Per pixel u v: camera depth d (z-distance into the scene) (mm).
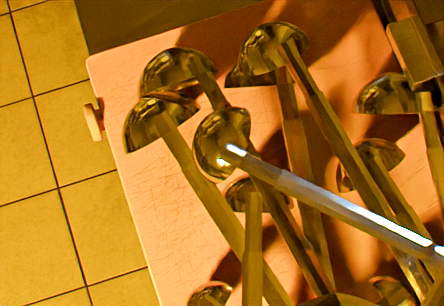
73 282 2001
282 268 1112
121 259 2020
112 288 1995
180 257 1120
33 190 2087
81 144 2129
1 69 2209
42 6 2274
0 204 2075
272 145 1175
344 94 1201
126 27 1269
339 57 1222
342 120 1186
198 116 1193
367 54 1223
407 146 1170
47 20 2258
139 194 1153
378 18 1244
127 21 1272
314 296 1098
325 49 1227
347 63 1218
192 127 1187
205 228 1134
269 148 1174
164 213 1143
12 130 2146
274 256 1118
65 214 2065
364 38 1232
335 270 1110
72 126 2147
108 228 2049
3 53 2225
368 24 1240
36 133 2142
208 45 1233
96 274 2007
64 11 2267
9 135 2141
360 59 1220
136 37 1262
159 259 1120
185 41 1236
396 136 1176
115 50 1233
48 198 2078
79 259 2023
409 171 1157
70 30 2246
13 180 2097
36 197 2080
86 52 2222
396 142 1173
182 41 1236
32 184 2092
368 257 1115
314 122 1186
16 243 2038
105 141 2131
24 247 2034
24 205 2073
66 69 2205
